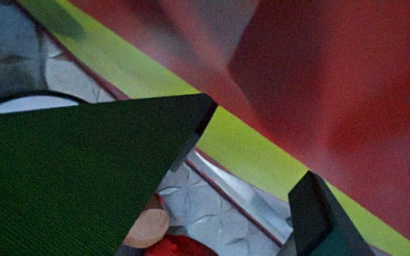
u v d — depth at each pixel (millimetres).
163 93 161
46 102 126
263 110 99
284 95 83
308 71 67
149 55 126
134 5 95
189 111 74
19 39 233
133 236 266
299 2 52
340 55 56
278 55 69
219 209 379
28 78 242
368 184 93
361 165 86
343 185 107
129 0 94
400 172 75
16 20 228
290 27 59
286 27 60
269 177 164
